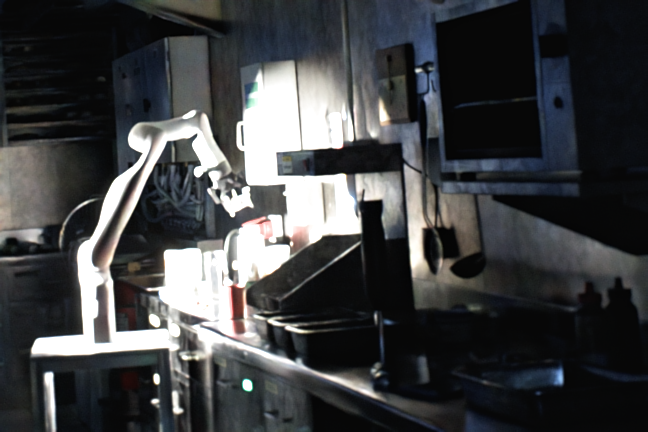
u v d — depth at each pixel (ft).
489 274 13.515
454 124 10.576
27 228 31.566
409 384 10.708
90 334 16.275
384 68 15.680
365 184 15.478
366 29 16.313
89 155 31.934
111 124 31.764
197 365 16.707
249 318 15.262
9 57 30.227
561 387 9.956
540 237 12.488
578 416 8.938
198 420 16.808
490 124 10.635
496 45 10.679
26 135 30.975
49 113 31.785
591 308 10.448
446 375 11.015
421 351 12.335
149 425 21.266
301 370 11.852
